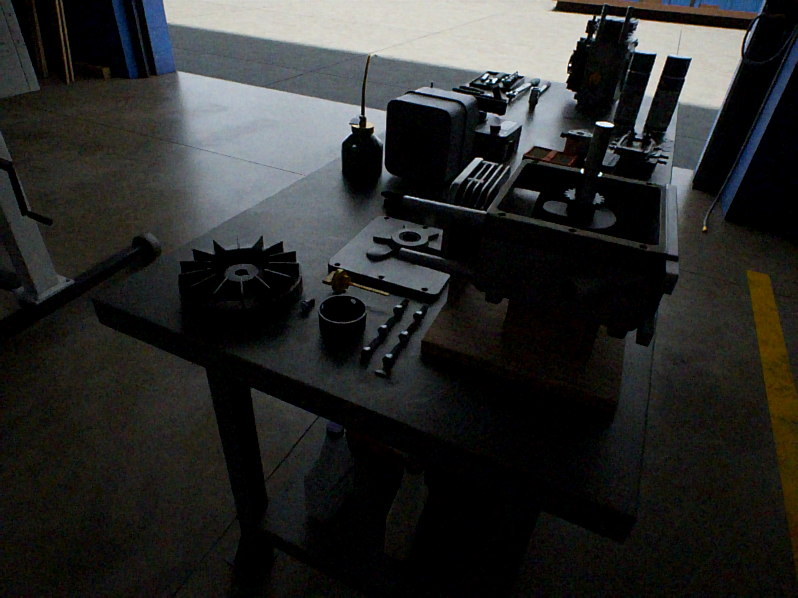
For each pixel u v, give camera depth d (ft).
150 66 16.571
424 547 3.517
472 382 2.031
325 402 1.968
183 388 5.647
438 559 3.455
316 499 3.462
